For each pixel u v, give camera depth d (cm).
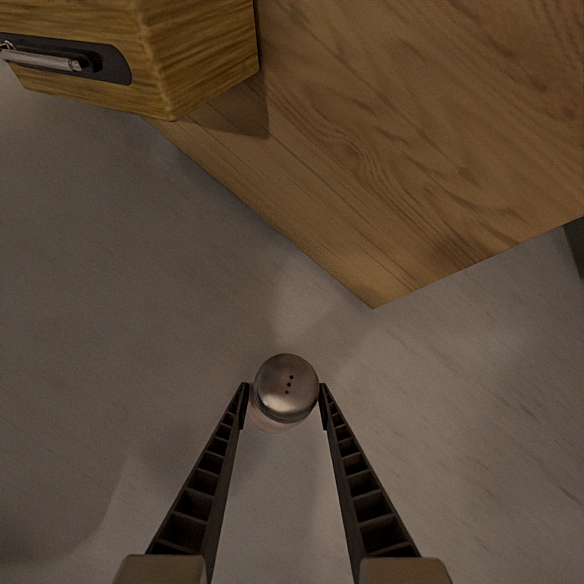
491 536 32.3
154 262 28.9
